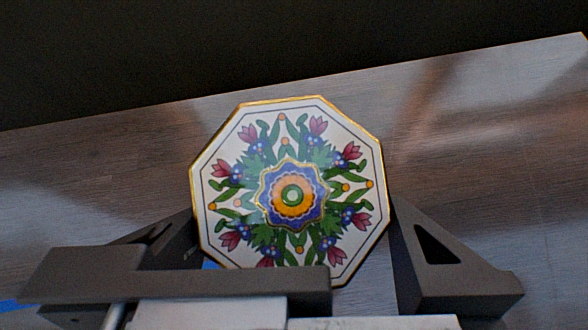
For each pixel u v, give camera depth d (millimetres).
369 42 745
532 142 479
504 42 815
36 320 410
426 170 469
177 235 108
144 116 537
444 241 108
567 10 737
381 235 122
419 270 100
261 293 75
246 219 119
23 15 558
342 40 727
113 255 86
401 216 119
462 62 550
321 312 83
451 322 73
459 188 455
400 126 503
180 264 109
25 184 495
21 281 432
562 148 472
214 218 118
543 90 517
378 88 536
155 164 497
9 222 469
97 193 482
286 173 118
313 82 549
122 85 766
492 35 783
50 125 540
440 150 482
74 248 89
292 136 121
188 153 503
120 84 762
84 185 489
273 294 75
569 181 451
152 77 755
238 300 76
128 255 86
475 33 767
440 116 507
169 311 75
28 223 467
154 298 77
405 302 114
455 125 498
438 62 553
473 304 98
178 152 504
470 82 531
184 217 121
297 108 122
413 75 544
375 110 518
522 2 694
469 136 489
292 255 119
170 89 806
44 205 478
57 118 855
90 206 473
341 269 120
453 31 750
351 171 122
